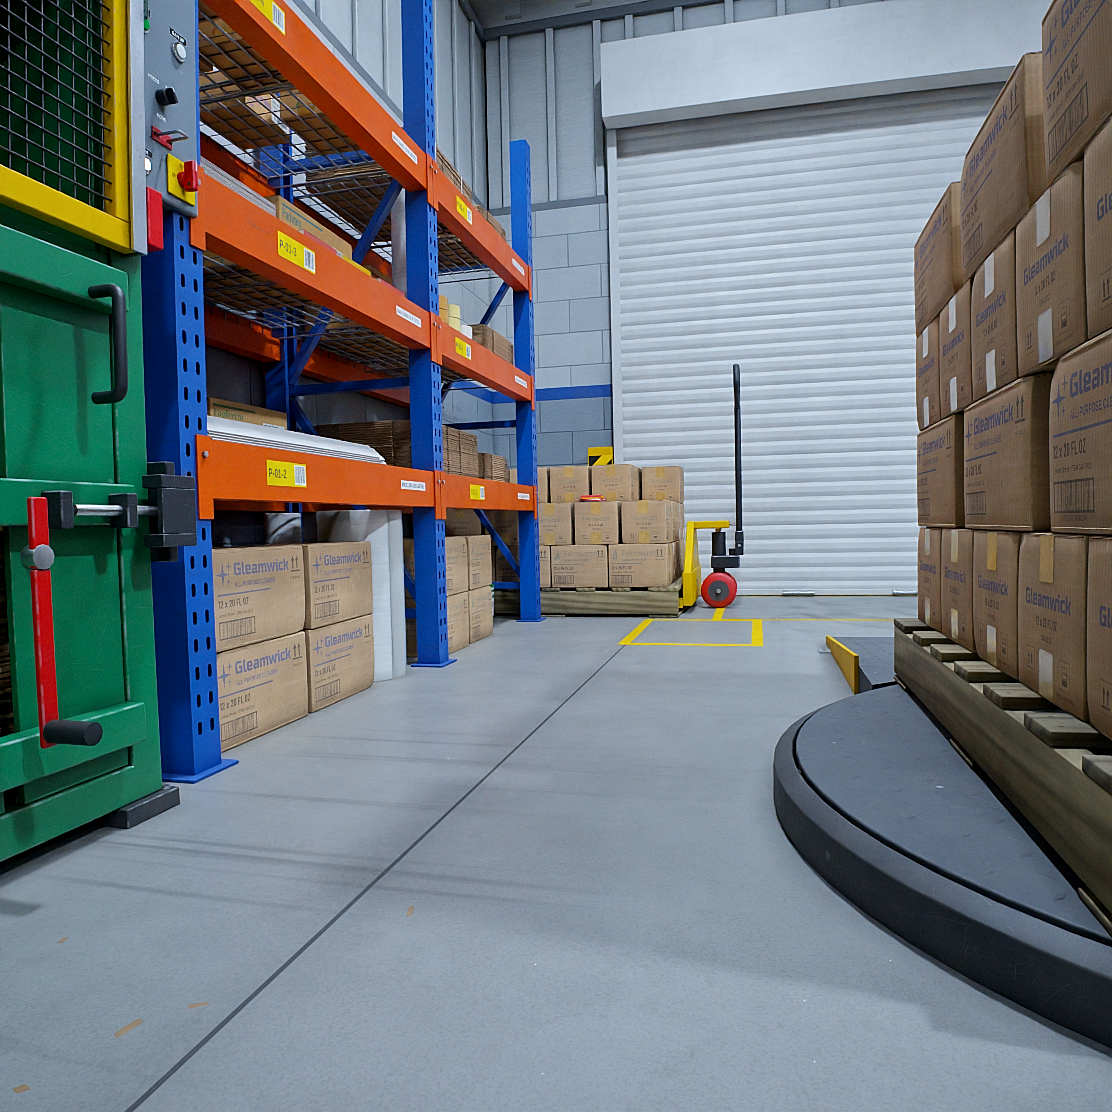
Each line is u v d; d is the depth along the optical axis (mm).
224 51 1899
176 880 1005
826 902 913
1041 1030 665
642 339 4770
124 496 1125
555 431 4965
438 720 1831
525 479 3653
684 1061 646
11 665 1026
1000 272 1107
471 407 4679
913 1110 580
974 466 1265
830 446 4532
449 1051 665
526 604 3679
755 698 1981
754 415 4628
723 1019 700
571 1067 642
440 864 1045
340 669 2057
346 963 806
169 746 1436
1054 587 925
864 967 775
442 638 2574
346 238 3066
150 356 1408
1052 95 889
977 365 1237
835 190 4485
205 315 2266
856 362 4487
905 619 1750
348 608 2102
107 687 1173
